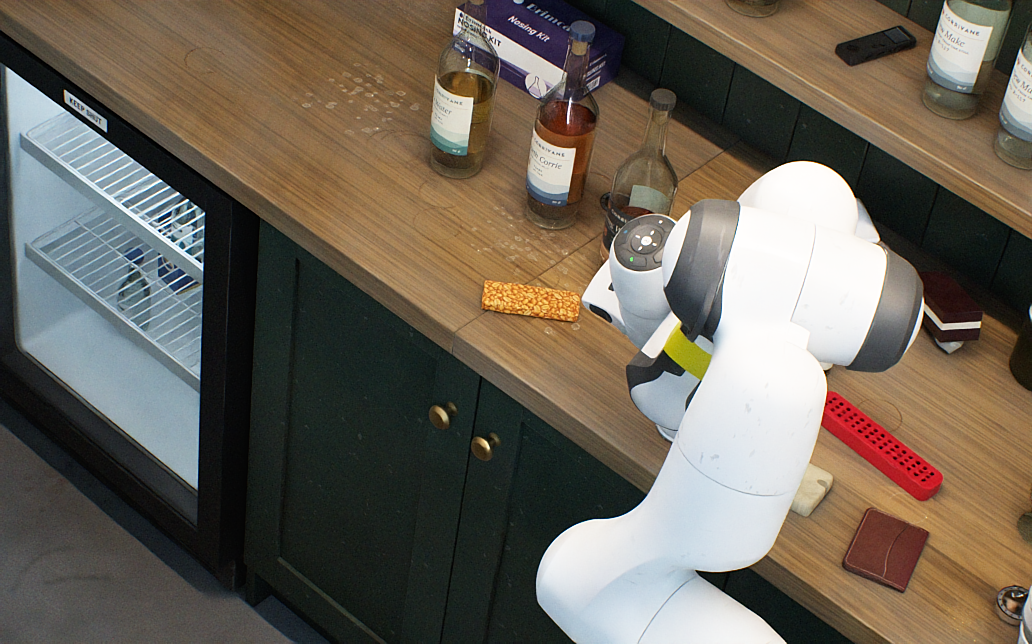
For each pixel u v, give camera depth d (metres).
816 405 1.707
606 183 2.838
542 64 2.910
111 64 2.898
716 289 1.726
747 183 2.873
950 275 2.786
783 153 2.903
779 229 1.740
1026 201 2.411
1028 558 2.439
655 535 1.781
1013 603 2.368
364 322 2.805
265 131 2.832
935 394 2.619
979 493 2.505
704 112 2.967
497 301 2.624
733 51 2.583
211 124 2.829
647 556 1.788
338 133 2.847
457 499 2.840
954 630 2.348
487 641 2.972
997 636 2.349
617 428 2.512
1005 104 2.427
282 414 3.038
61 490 3.550
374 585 3.107
